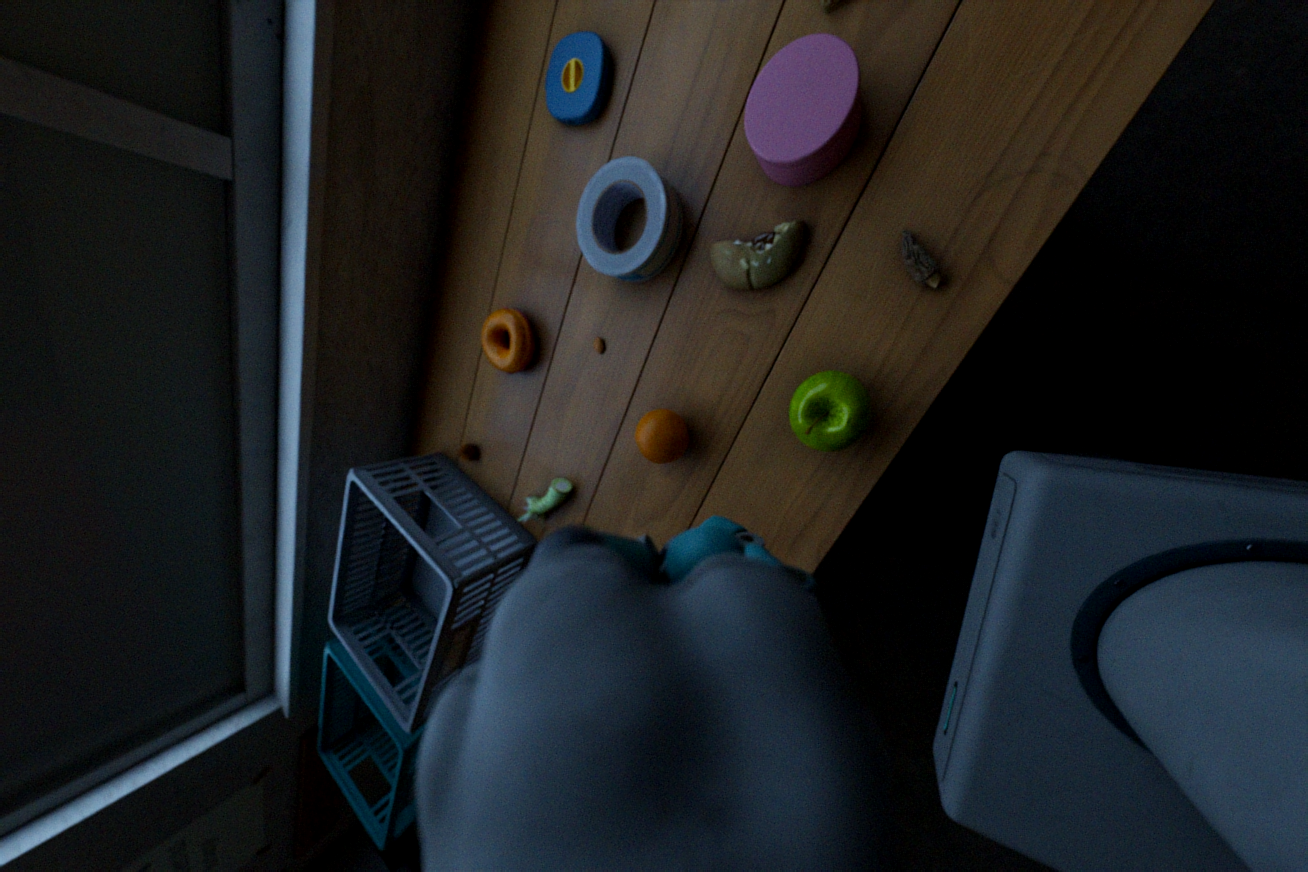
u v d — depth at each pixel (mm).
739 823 64
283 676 926
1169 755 223
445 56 600
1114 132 306
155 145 464
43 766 761
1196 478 257
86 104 418
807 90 353
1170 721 221
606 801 60
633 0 472
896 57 362
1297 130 709
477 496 739
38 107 398
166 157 474
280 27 494
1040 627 293
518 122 584
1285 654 185
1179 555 252
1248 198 746
